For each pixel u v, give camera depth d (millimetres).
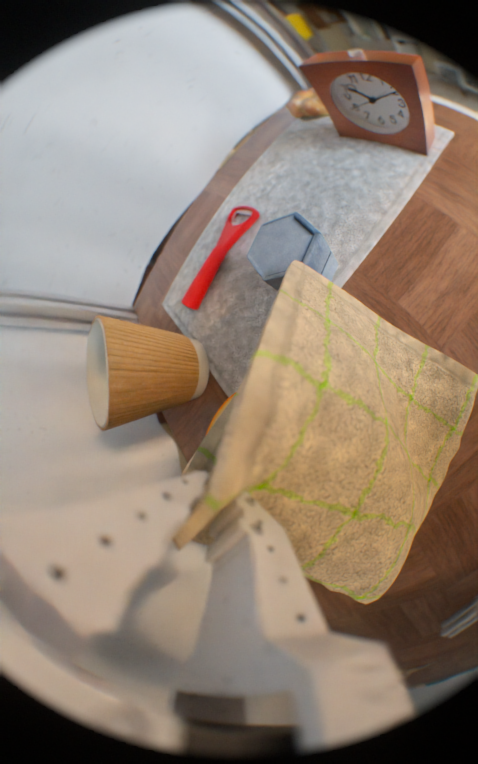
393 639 75
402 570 103
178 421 270
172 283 281
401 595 94
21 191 100
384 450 72
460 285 90
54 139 73
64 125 65
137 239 284
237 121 173
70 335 277
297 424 65
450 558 77
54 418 189
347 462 69
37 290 221
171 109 122
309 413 67
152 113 116
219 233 221
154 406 181
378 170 107
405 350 114
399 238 114
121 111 92
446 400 97
